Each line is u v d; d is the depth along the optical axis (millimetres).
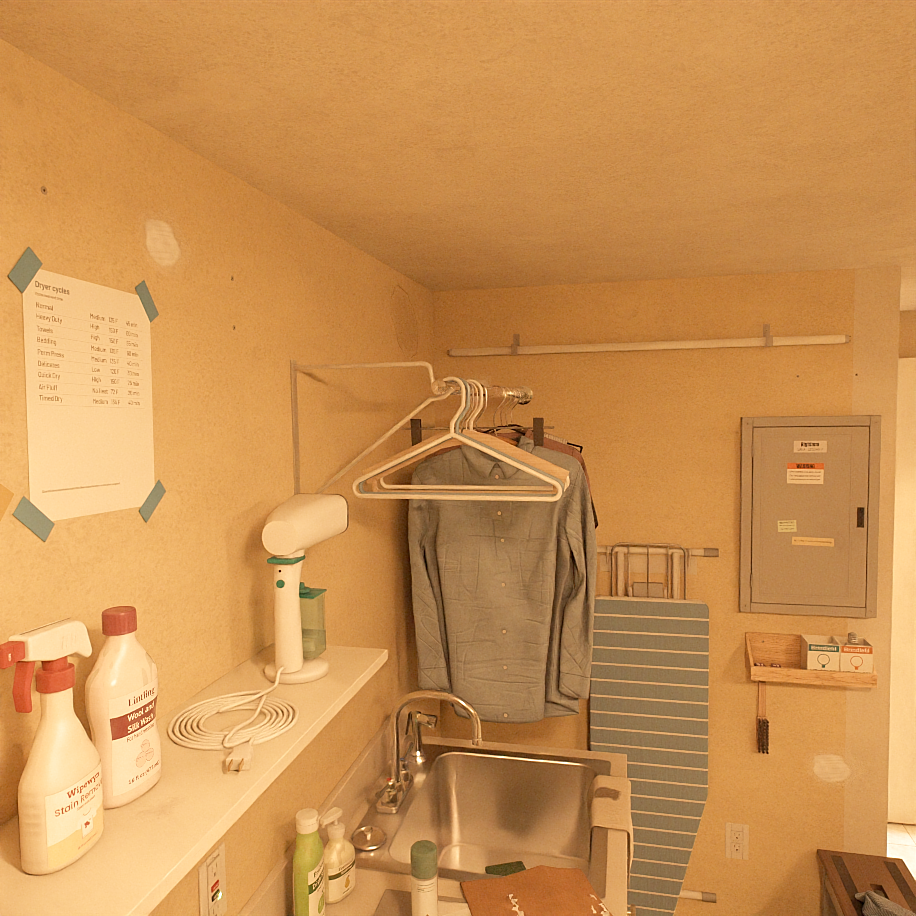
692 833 2317
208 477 1144
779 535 2239
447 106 955
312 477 1522
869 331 2173
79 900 646
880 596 2218
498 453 1458
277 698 1075
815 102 963
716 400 2284
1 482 767
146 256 997
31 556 805
